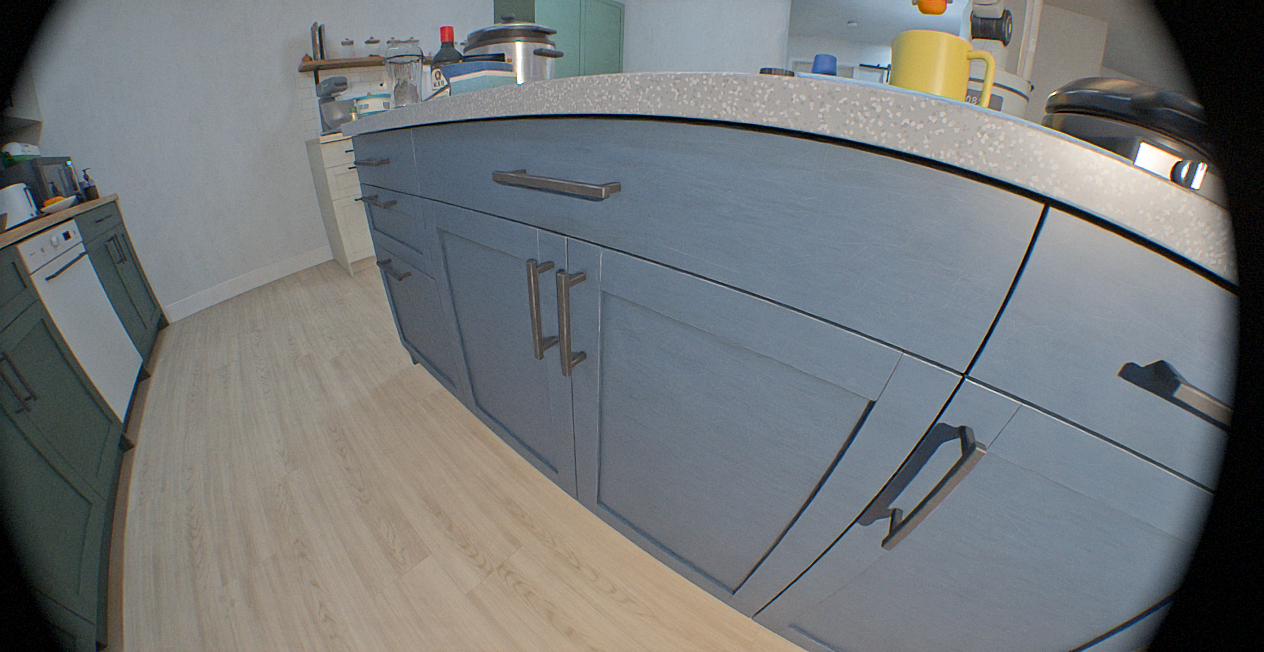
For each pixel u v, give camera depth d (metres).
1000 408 0.200
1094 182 0.105
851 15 2.858
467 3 2.343
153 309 1.341
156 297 1.414
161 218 1.328
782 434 0.369
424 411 1.139
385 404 1.151
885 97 0.176
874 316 0.256
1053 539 0.180
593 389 0.553
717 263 0.337
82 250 0.705
